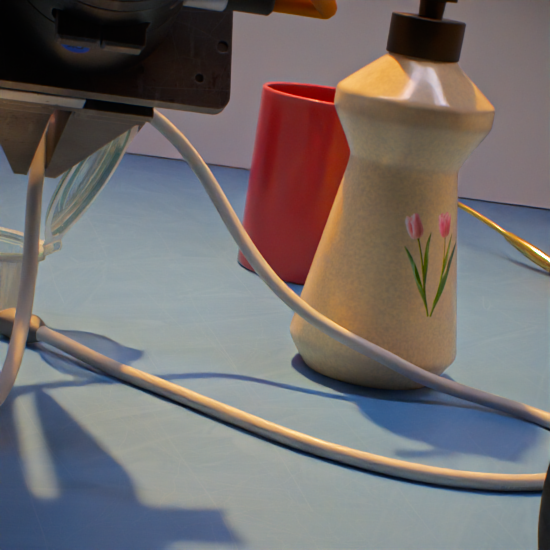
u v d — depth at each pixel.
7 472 0.518
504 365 0.745
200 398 0.607
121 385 0.626
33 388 0.606
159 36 0.512
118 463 0.542
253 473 0.552
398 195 0.655
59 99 0.528
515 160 1.197
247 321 0.752
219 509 0.515
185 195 1.040
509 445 0.628
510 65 1.175
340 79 1.165
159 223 0.940
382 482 0.564
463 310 0.842
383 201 0.657
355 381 0.673
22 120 0.567
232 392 0.639
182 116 1.162
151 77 0.528
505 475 0.572
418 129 0.639
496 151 1.193
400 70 0.648
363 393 0.666
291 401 0.640
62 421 0.574
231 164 1.176
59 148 0.593
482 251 1.010
